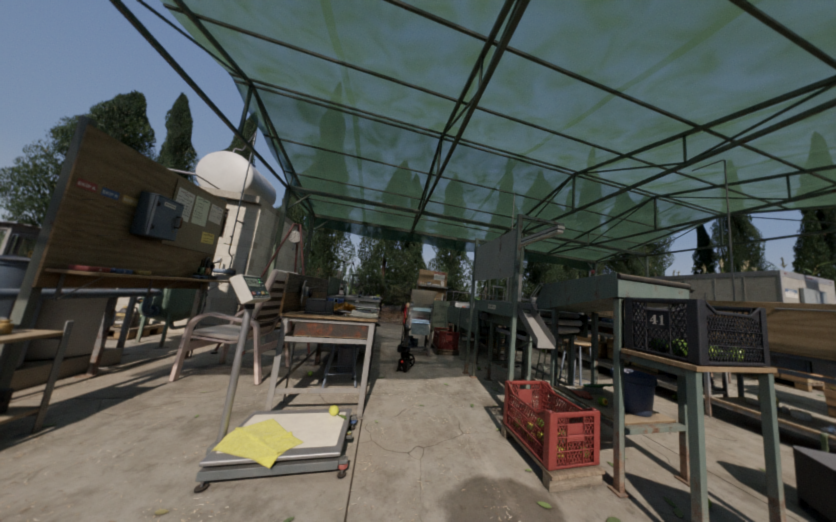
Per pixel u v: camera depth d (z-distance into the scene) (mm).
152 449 1338
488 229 7650
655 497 1344
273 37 2638
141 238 2089
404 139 4404
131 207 1977
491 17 2057
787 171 3784
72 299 2107
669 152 3708
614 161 4137
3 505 963
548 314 2320
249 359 2974
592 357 2174
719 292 6831
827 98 2335
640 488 1403
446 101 3314
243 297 1338
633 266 12740
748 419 2601
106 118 8224
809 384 4066
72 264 1654
